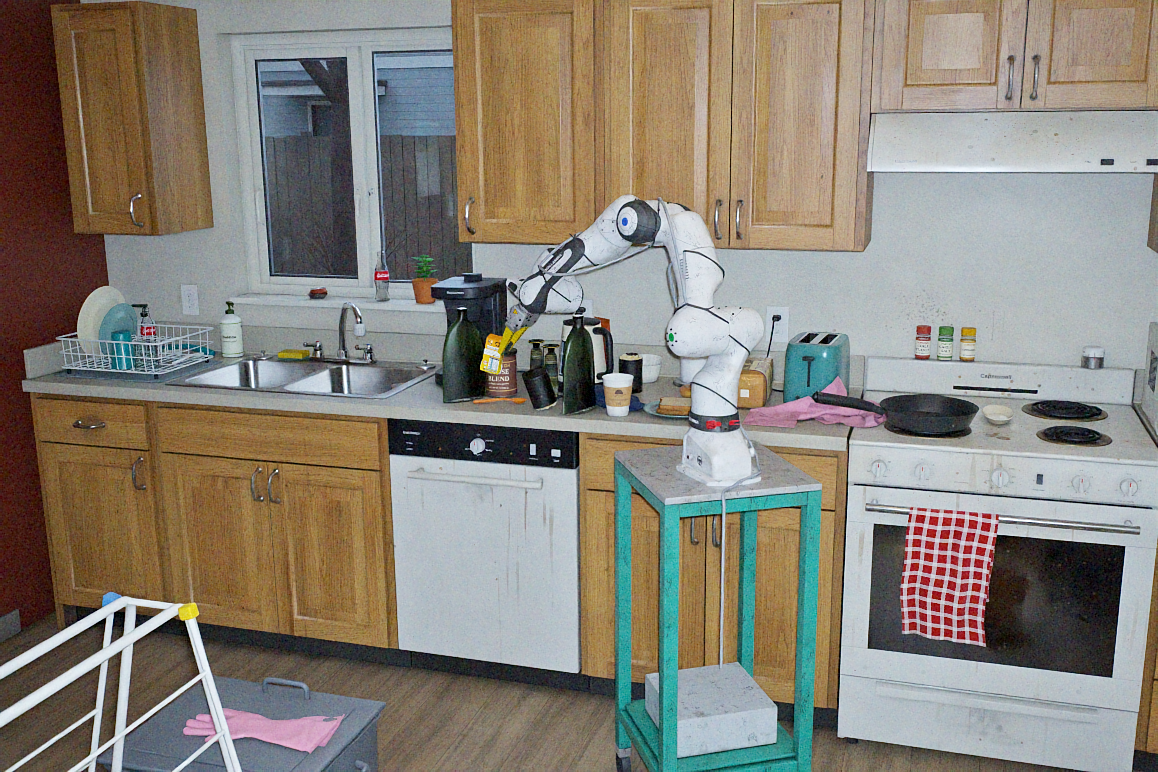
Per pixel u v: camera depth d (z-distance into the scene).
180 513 3.805
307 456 3.610
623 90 3.346
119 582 3.947
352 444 3.552
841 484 3.143
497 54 3.435
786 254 3.642
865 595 3.121
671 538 2.611
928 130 3.075
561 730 3.391
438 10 3.808
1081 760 3.049
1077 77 2.994
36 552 4.154
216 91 4.117
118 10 3.782
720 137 3.292
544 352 3.936
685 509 2.607
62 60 3.887
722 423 2.721
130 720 3.471
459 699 3.579
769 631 3.278
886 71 3.122
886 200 3.517
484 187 3.545
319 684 3.683
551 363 3.472
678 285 2.755
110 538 3.917
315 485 3.630
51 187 4.121
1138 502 2.872
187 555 3.838
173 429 3.740
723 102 3.269
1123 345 3.406
